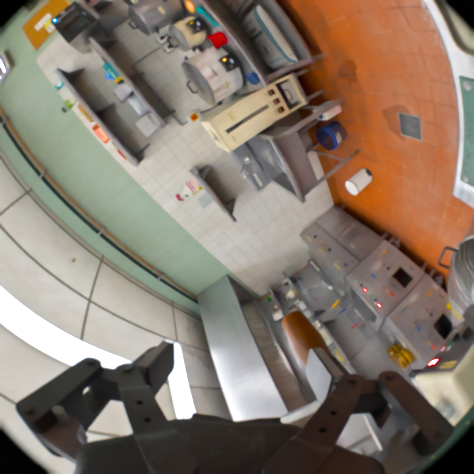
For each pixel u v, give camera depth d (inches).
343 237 88.95
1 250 26.70
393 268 63.66
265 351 99.88
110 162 60.12
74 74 34.69
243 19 39.37
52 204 57.13
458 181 8.75
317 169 90.37
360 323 77.94
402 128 36.57
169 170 69.85
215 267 101.98
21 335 20.57
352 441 36.24
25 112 32.65
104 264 74.38
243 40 49.76
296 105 56.18
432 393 7.35
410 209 53.42
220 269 103.83
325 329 79.01
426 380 9.19
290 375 78.87
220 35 31.97
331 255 87.02
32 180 48.10
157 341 71.44
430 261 52.65
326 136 70.57
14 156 38.48
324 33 31.85
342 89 47.01
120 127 55.15
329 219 101.38
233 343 75.47
